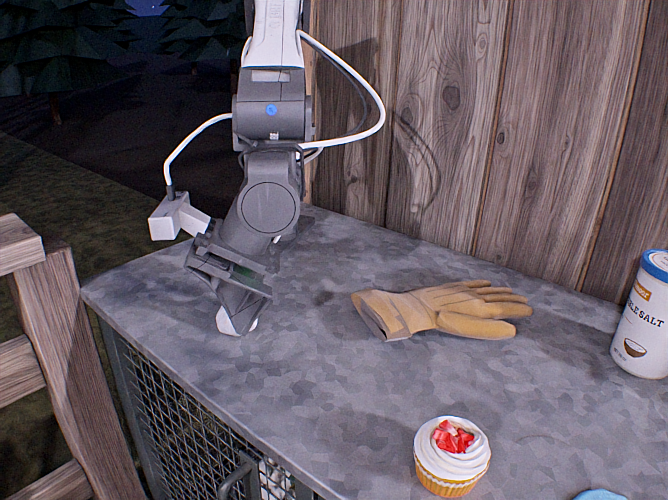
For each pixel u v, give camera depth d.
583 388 0.463
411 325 0.524
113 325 0.561
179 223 0.463
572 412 0.429
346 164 0.888
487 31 0.631
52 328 0.596
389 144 0.812
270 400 0.442
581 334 0.558
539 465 0.370
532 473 0.362
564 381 0.474
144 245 2.722
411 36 0.710
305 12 0.566
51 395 0.656
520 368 0.496
